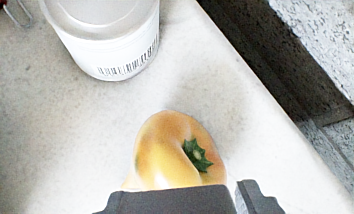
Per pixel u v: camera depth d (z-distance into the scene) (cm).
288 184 38.5
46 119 38.4
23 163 37.7
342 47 40.7
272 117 39.3
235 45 64.5
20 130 38.1
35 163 37.8
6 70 38.8
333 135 55.0
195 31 40.1
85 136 38.3
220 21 63.4
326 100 50.6
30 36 39.4
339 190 38.8
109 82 39.1
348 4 36.0
